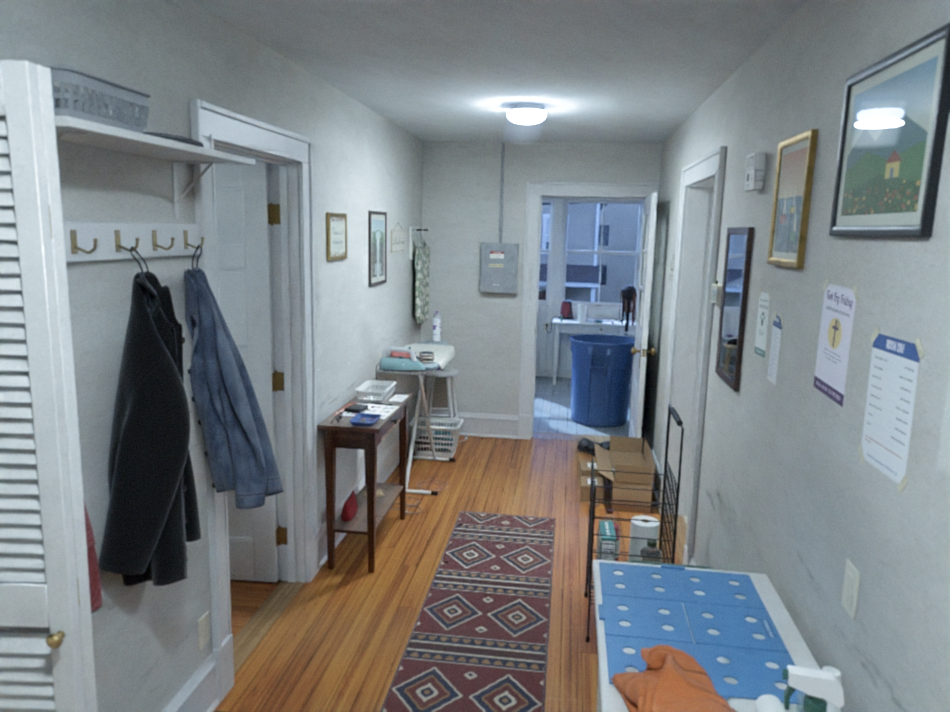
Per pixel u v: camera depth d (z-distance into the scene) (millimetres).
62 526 1398
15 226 1315
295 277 3345
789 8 2254
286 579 3617
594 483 3075
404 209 5342
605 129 4968
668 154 5243
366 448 3604
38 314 1327
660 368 5102
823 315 1893
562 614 3372
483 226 5930
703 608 1958
